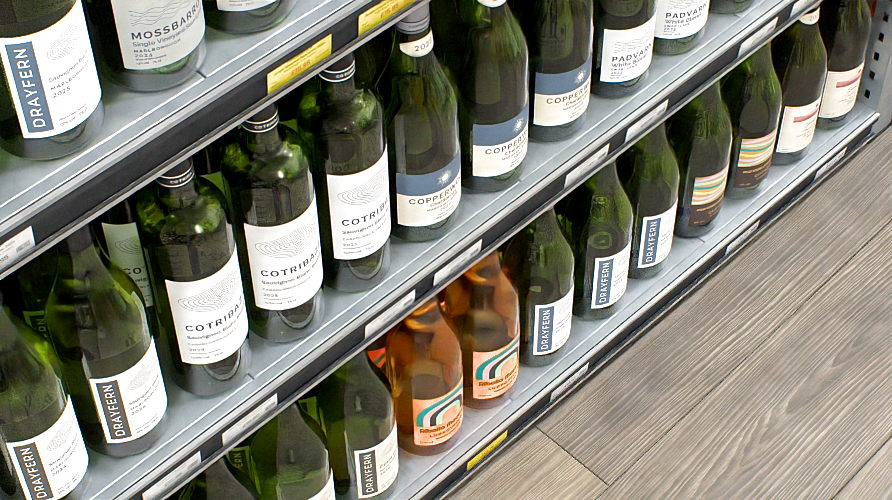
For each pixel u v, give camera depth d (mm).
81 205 1155
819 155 2139
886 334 2027
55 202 1124
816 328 2034
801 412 1953
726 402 1963
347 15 1242
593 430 1939
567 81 1592
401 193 1518
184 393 1459
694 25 1709
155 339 1497
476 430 1869
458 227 1583
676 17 1691
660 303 2018
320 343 1494
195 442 1425
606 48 1639
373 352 1804
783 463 1908
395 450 1765
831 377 1986
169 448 1421
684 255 2032
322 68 1256
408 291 1542
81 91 1114
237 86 1196
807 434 1933
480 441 1858
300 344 1494
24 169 1137
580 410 1957
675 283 2003
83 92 1117
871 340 2021
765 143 2018
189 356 1409
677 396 1970
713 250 2036
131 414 1372
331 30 1239
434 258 1558
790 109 2050
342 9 1241
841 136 2161
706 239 2048
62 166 1139
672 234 1987
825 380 1983
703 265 2033
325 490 1690
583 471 1903
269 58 1207
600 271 1896
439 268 1560
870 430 1936
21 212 1111
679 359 2005
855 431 1935
